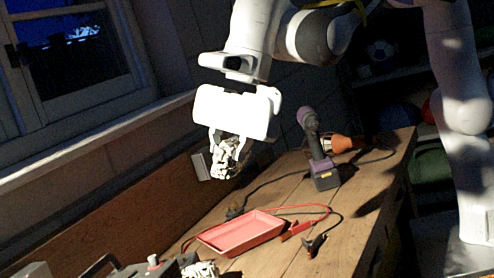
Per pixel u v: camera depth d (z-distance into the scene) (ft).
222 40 6.854
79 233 3.947
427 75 11.702
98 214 4.155
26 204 3.776
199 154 5.381
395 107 11.165
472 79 4.067
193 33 6.258
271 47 3.199
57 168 4.092
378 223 4.045
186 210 5.197
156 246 4.698
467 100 3.980
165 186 4.976
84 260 3.938
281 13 3.222
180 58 6.056
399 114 11.079
